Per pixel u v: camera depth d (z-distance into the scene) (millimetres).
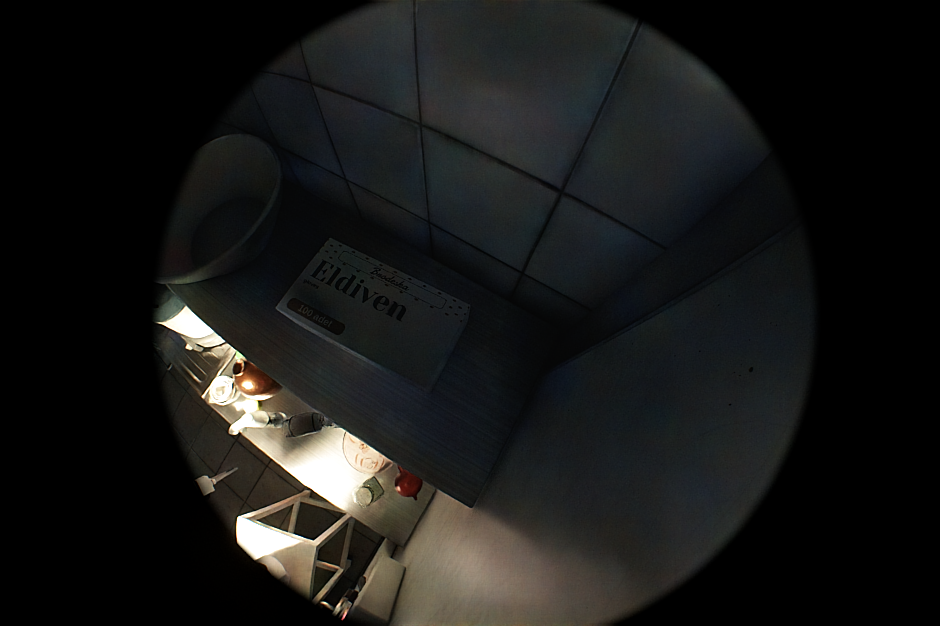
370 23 191
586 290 353
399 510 1038
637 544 98
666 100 153
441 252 459
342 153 363
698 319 141
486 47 178
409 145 295
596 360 256
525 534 192
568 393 280
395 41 200
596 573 107
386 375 403
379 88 248
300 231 467
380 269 383
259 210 469
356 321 354
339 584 1548
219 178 445
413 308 369
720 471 84
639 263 274
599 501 138
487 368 423
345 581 1562
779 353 84
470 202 325
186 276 317
